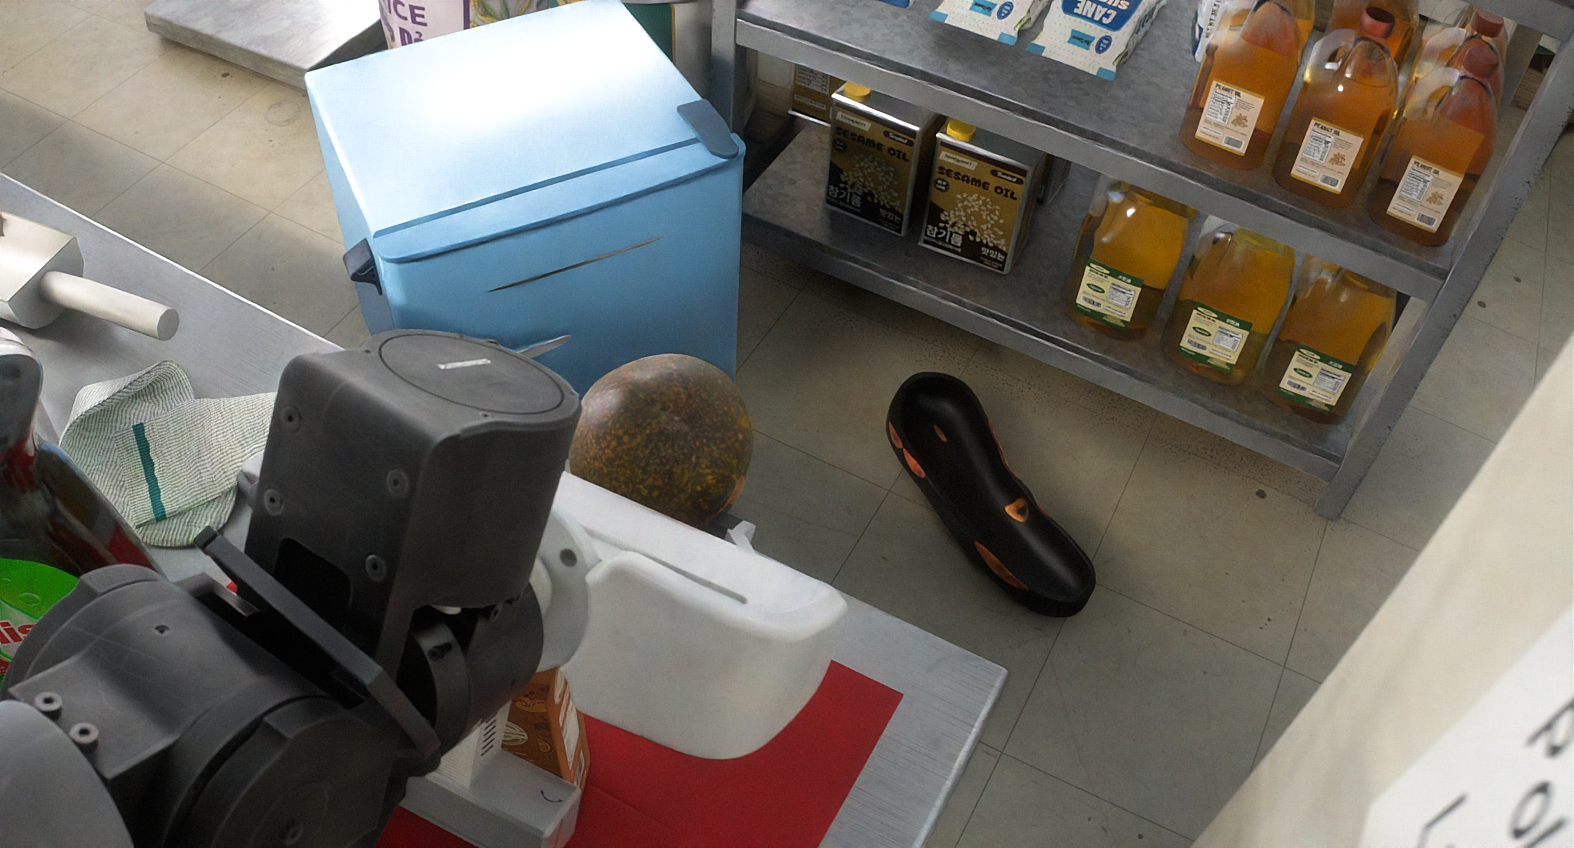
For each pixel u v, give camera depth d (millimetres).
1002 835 1473
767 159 2314
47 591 488
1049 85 1650
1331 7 2722
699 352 1750
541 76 1623
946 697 619
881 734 603
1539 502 232
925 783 587
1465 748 211
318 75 1612
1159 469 1866
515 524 307
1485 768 196
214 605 298
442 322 1480
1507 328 2127
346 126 1538
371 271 1482
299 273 2060
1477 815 190
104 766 225
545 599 396
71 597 262
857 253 1957
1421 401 1990
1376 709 293
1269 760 397
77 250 761
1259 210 1538
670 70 1643
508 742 499
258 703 248
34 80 2428
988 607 1692
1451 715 232
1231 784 1525
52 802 213
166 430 691
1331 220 1497
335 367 286
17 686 234
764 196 2039
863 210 1991
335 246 2107
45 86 2413
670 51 1978
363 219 1448
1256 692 1616
